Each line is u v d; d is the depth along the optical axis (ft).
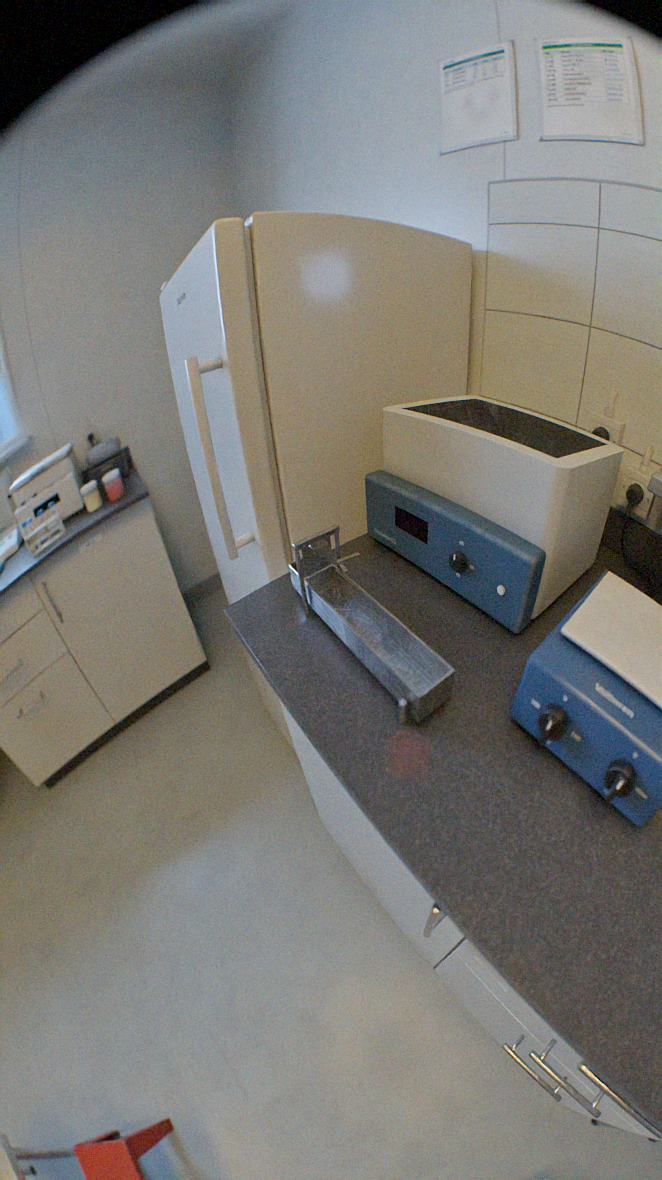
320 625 1.766
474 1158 1.948
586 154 0.776
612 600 1.350
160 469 5.139
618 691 1.102
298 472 2.023
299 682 1.541
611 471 1.567
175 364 2.098
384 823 1.162
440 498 1.749
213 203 2.851
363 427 2.147
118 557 3.649
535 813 1.163
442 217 1.759
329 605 1.590
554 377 2.007
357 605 1.758
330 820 3.216
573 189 1.027
